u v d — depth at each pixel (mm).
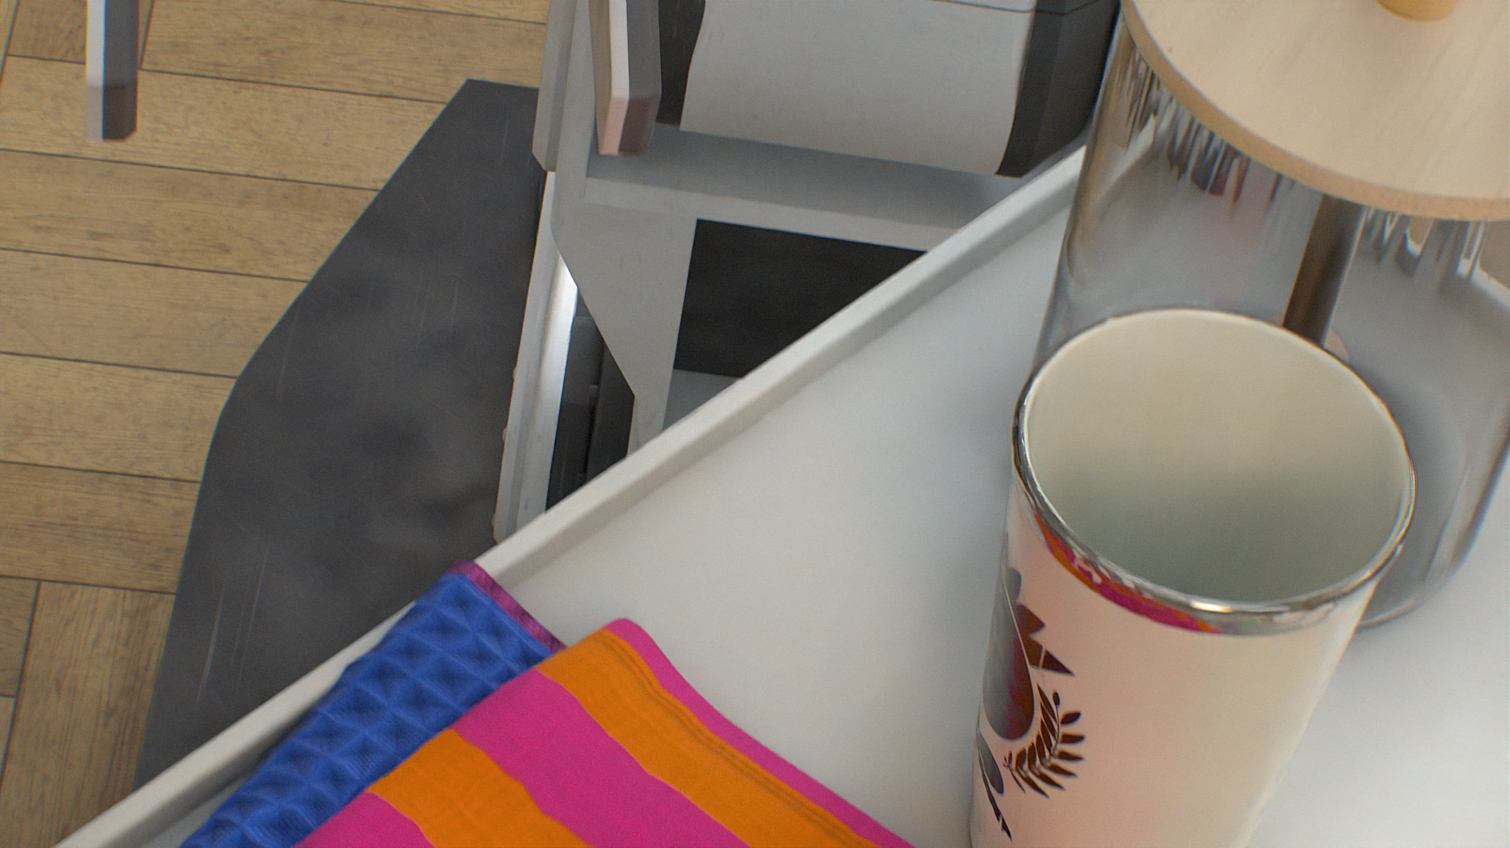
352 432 1783
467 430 1791
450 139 1911
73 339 2029
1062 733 744
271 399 1790
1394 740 835
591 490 842
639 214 1368
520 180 1899
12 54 2159
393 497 1761
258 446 1771
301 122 2150
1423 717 840
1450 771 831
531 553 830
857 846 787
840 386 882
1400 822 821
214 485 1753
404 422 1790
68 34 2174
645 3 731
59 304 2044
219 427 1775
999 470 872
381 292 1840
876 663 832
